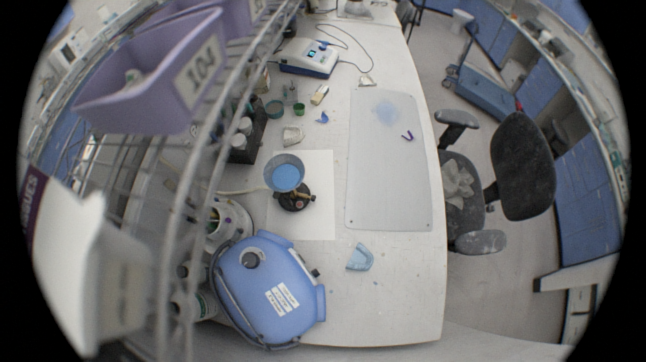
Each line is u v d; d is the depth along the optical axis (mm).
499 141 704
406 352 362
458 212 797
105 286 51
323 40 879
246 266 334
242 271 344
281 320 305
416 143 606
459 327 481
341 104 679
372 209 519
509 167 654
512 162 635
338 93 704
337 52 746
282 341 294
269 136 626
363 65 781
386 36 912
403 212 513
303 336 383
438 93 1891
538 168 488
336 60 753
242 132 547
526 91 1632
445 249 465
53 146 853
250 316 305
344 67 774
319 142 612
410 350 371
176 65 106
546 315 792
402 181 551
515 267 1091
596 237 562
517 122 587
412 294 421
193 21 139
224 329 412
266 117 648
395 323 390
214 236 398
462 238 567
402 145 603
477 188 845
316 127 637
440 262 451
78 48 898
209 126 114
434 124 1700
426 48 2315
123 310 59
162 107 108
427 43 2389
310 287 346
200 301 335
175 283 82
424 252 466
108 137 453
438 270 442
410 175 559
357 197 534
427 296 415
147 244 288
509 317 904
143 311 76
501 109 1596
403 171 564
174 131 132
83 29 958
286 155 429
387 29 954
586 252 642
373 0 1197
